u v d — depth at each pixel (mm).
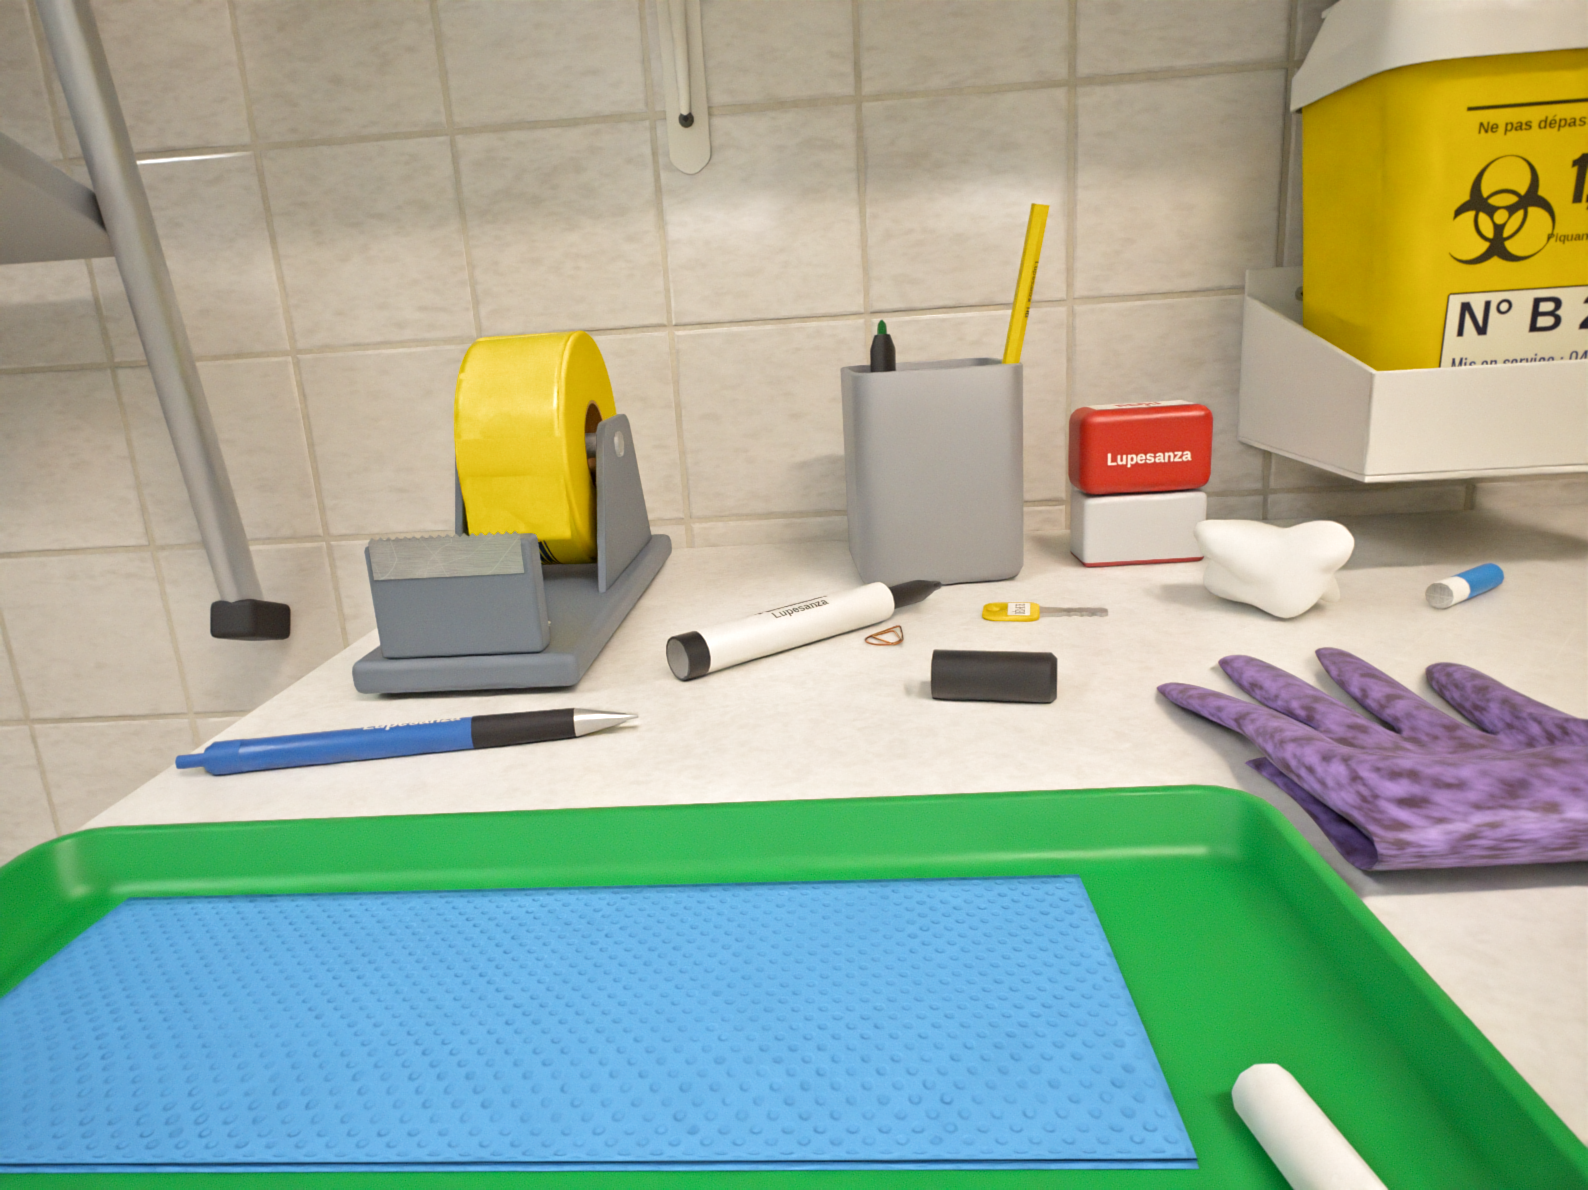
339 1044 186
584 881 238
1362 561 477
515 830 240
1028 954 198
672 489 590
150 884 246
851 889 226
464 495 436
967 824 235
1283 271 537
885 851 237
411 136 550
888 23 521
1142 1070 167
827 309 559
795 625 396
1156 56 518
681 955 205
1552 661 341
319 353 583
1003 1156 153
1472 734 269
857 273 553
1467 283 414
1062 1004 184
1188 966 195
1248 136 524
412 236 562
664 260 559
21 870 233
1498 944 200
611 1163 157
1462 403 414
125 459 605
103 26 543
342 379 585
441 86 542
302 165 555
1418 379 412
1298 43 512
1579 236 407
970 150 534
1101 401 563
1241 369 552
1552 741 254
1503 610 395
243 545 580
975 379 454
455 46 536
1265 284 539
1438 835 206
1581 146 397
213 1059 184
